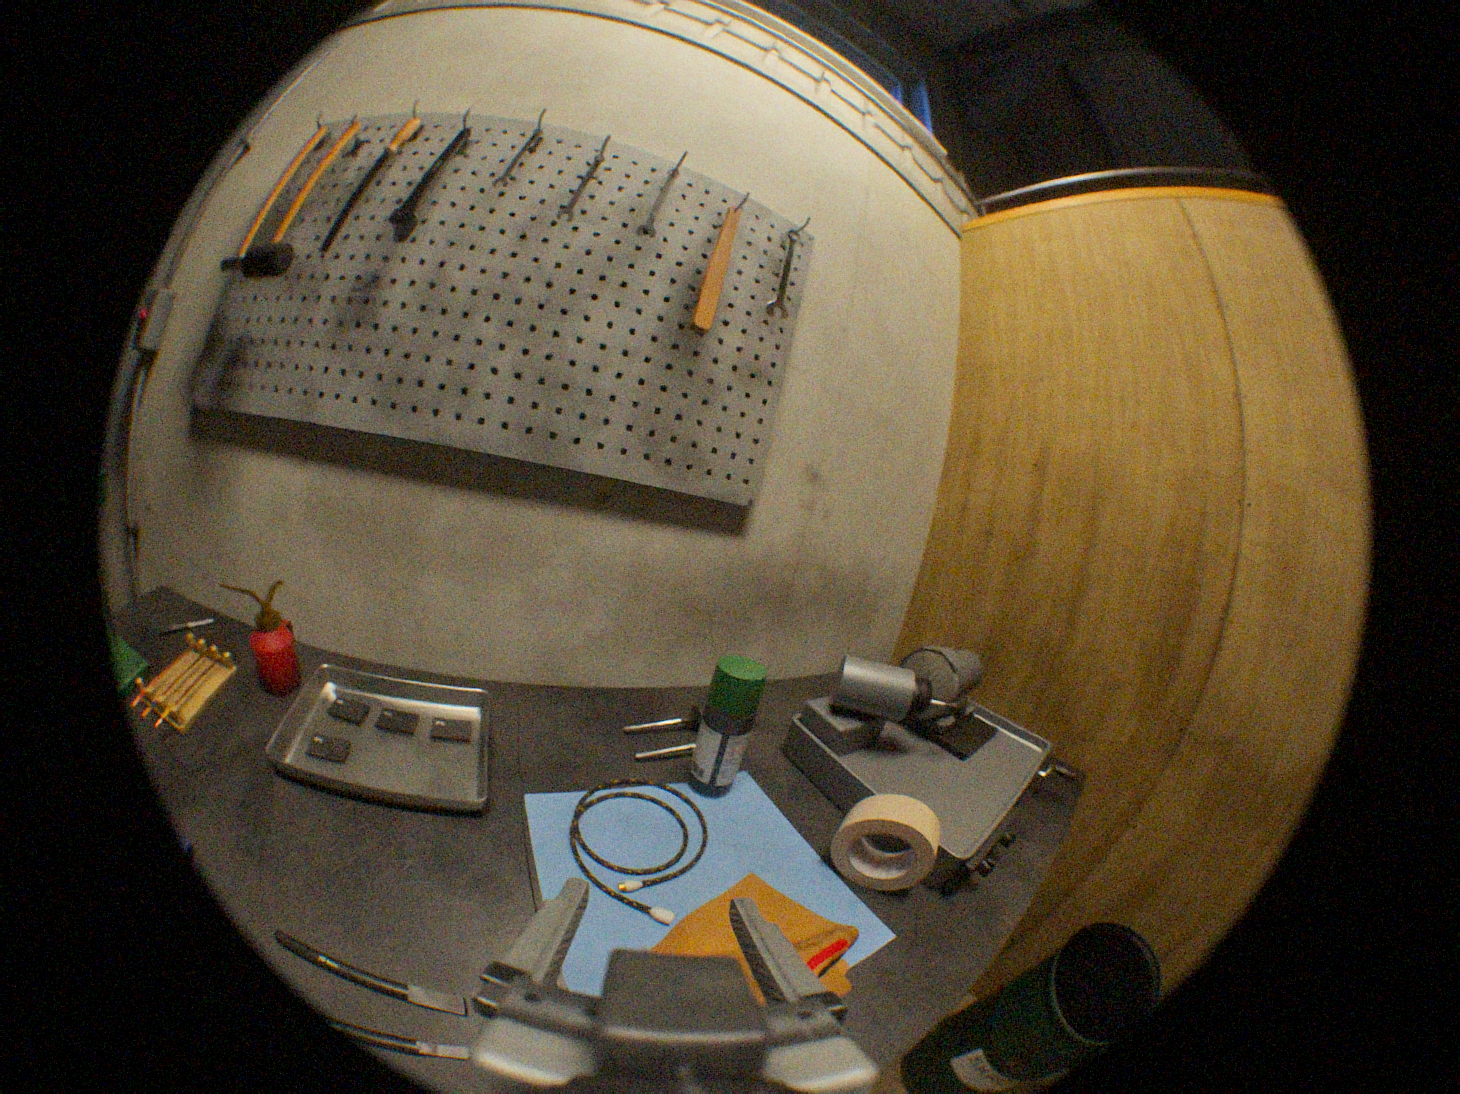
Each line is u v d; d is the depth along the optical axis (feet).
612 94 1.151
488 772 1.053
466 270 1.174
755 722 2.028
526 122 0.976
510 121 0.924
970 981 0.347
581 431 1.663
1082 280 1.803
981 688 2.531
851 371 2.474
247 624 0.725
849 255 2.277
